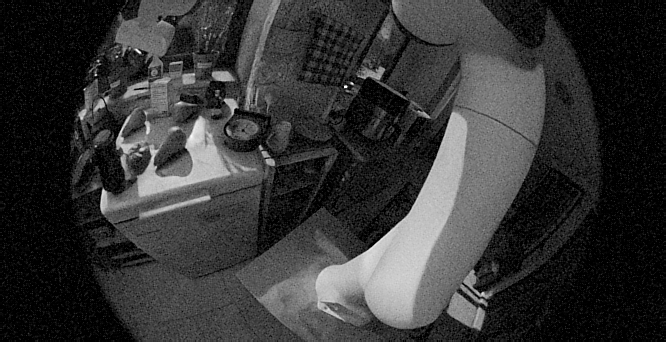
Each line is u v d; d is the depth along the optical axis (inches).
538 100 2.00
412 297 4.21
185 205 9.96
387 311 4.49
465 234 4.33
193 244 15.70
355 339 11.26
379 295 5.01
